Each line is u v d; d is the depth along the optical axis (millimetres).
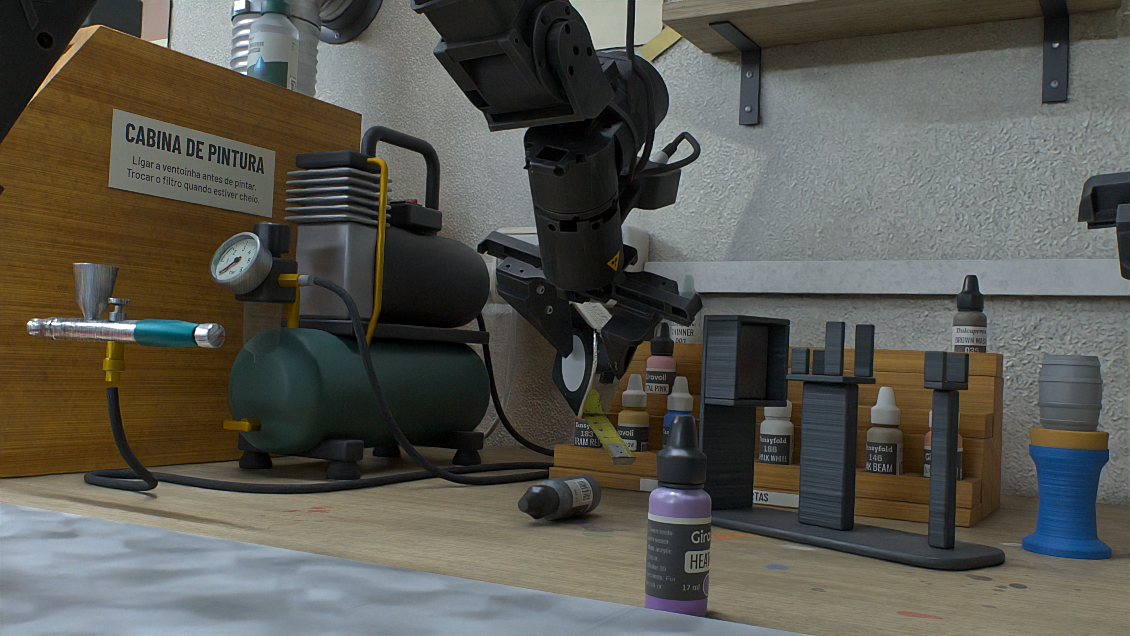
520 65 604
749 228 1068
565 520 664
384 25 1316
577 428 875
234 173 914
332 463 826
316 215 867
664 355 900
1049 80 933
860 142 1018
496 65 622
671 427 428
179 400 869
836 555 581
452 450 1118
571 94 622
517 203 1206
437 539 575
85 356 792
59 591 333
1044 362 633
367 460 976
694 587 417
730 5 968
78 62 782
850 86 1025
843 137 1026
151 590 340
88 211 792
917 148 991
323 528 593
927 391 824
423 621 316
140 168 831
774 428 793
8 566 366
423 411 921
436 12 600
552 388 1170
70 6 392
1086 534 614
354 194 871
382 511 667
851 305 1013
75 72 780
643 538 608
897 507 734
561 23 616
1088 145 920
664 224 1114
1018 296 941
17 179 743
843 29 1000
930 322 977
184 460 875
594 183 663
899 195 997
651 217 1122
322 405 808
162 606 320
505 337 1204
